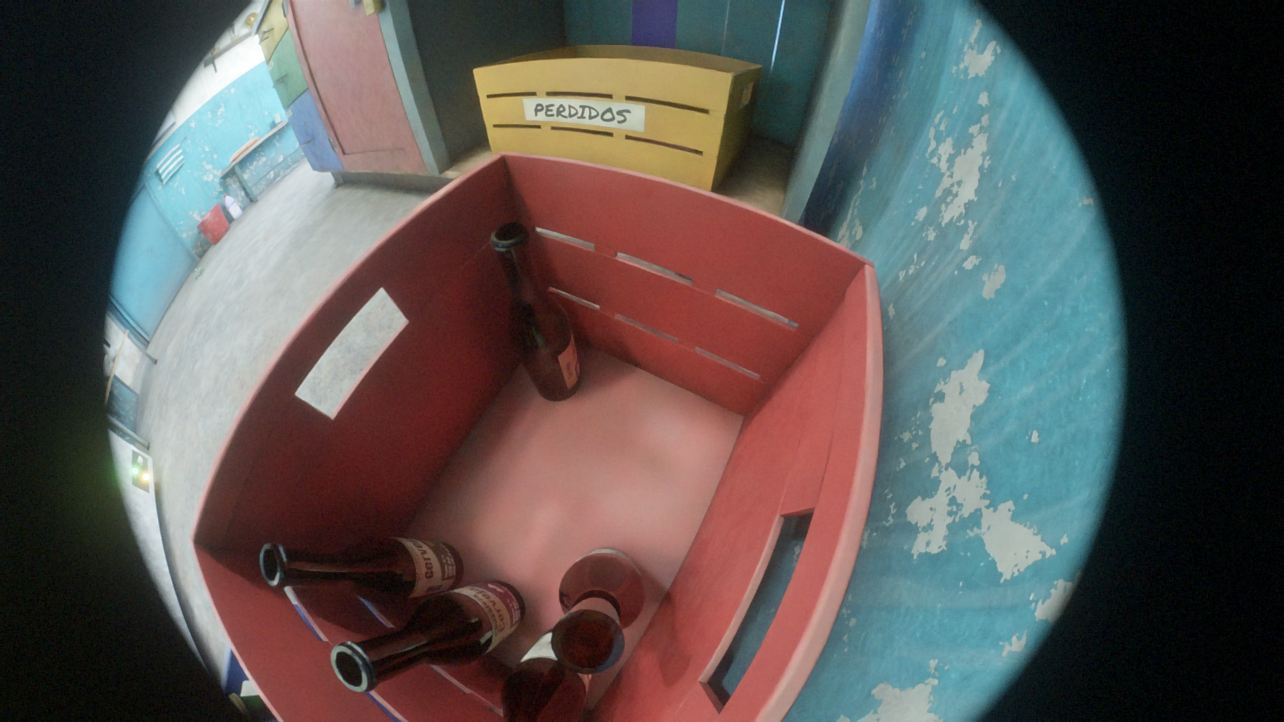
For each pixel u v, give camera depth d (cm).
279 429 12.9
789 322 43.9
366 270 16.1
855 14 10.4
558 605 26.3
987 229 6.4
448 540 29.3
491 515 31.1
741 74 29.3
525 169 22.6
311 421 15.5
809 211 56.9
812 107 33.8
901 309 13.6
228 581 6.1
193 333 50.6
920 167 12.5
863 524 8.1
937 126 9.7
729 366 30.9
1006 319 5.3
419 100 38.4
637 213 21.6
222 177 86.8
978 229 7.0
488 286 29.0
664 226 21.5
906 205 14.6
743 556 15.8
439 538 29.3
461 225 22.4
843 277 16.8
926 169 11.7
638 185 19.6
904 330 12.7
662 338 32.8
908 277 13.4
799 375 22.1
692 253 22.2
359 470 20.9
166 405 33.4
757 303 22.7
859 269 15.7
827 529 9.1
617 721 13.3
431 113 42.3
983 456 5.2
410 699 10.3
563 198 23.6
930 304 10.6
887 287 15.9
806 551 9.6
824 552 8.5
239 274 64.5
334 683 7.0
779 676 5.9
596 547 29.6
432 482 31.8
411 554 20.2
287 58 27.7
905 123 14.5
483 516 31.0
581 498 32.4
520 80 37.8
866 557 8.7
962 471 5.9
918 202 12.9
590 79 34.4
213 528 7.0
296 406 14.0
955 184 8.6
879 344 11.9
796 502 13.3
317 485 16.7
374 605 18.2
